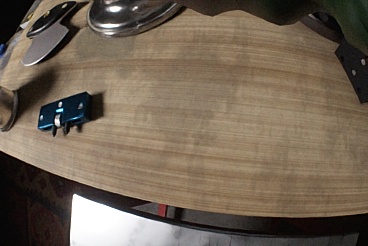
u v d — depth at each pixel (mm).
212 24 187
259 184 145
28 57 225
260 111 158
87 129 183
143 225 313
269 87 161
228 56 175
